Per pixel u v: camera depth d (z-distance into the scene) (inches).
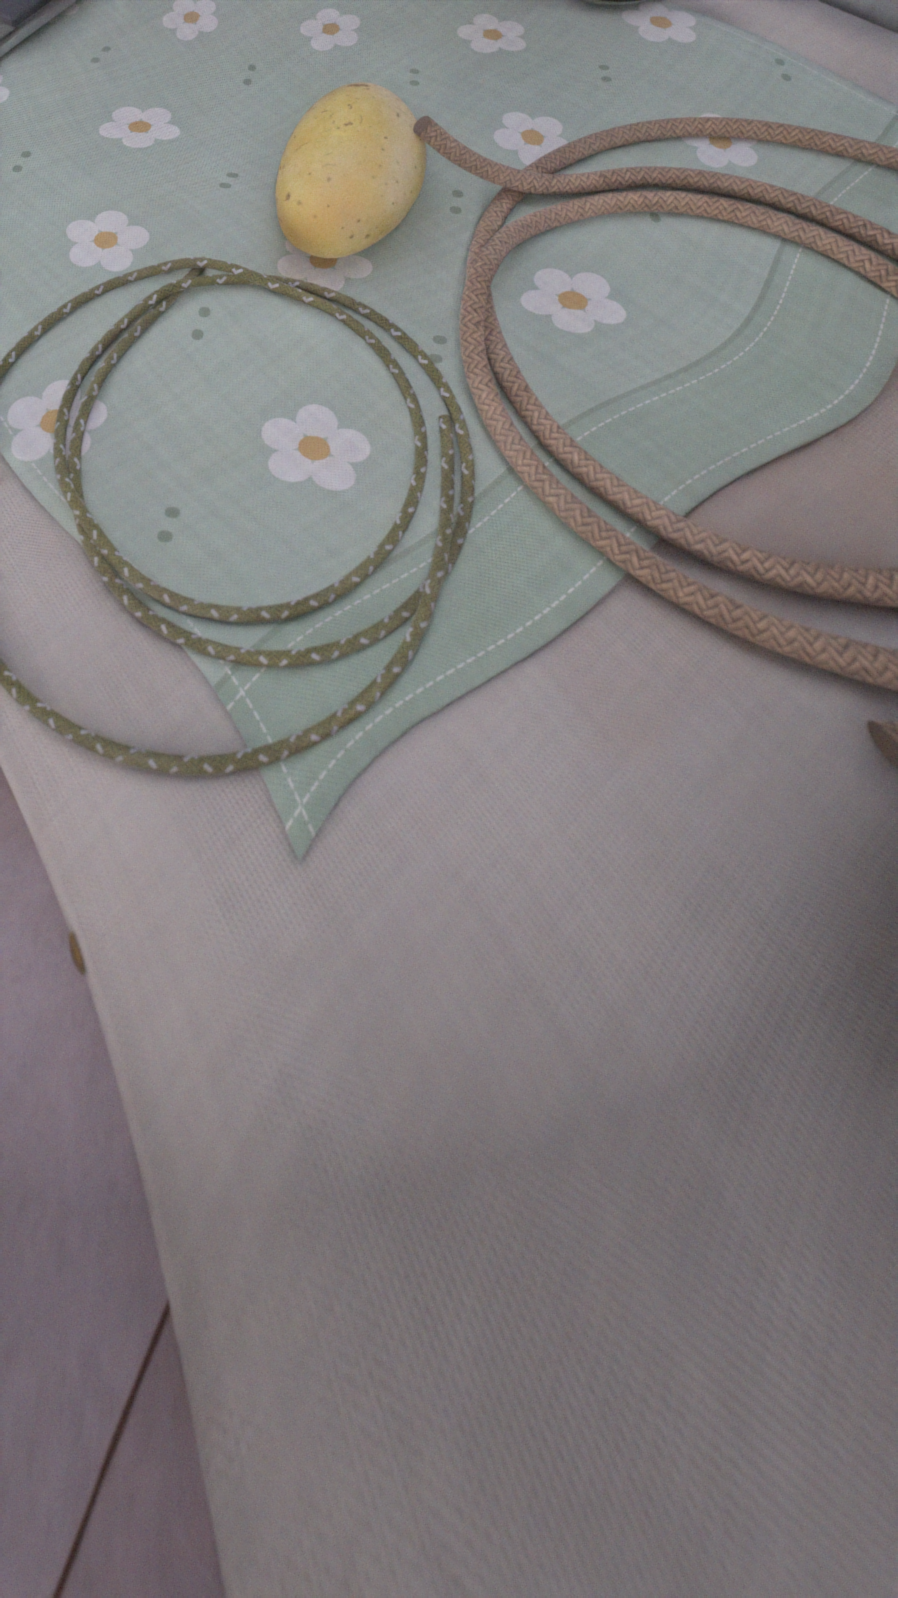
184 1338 9.18
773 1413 8.72
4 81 19.70
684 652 11.34
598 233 15.92
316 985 9.51
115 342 14.77
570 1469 8.55
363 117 15.43
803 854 10.22
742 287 14.98
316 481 12.96
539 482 12.47
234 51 20.07
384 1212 8.90
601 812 10.30
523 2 20.82
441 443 13.14
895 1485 8.70
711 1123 9.23
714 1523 8.54
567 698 11.01
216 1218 8.97
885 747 10.69
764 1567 8.52
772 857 10.18
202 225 16.46
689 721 10.86
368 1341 8.69
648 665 11.24
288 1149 9.05
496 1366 8.66
